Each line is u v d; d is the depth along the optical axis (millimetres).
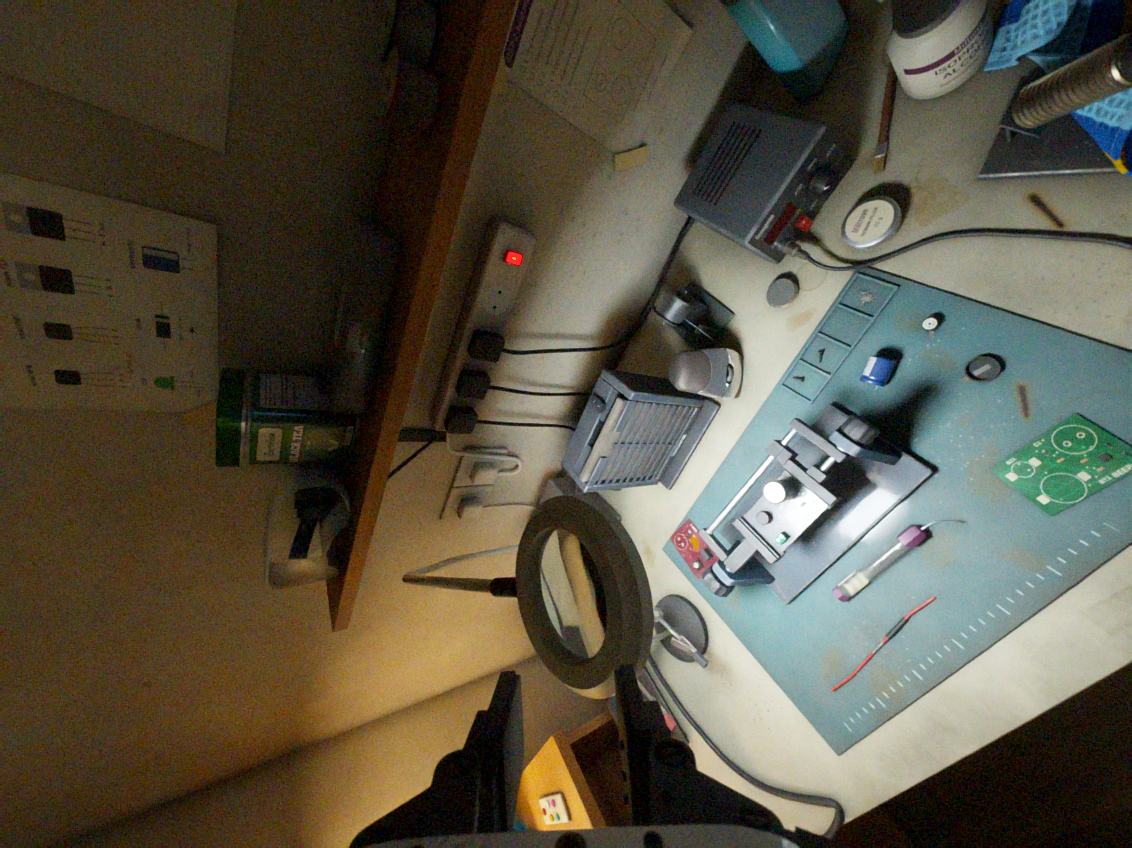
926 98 392
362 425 414
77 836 759
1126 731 706
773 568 479
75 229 320
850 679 424
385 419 356
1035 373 332
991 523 349
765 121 431
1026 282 340
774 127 423
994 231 354
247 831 850
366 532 424
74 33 269
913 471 383
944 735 367
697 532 571
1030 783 790
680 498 601
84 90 284
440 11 284
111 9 271
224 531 544
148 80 296
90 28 271
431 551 796
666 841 74
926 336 388
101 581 498
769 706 489
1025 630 332
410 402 574
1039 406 330
